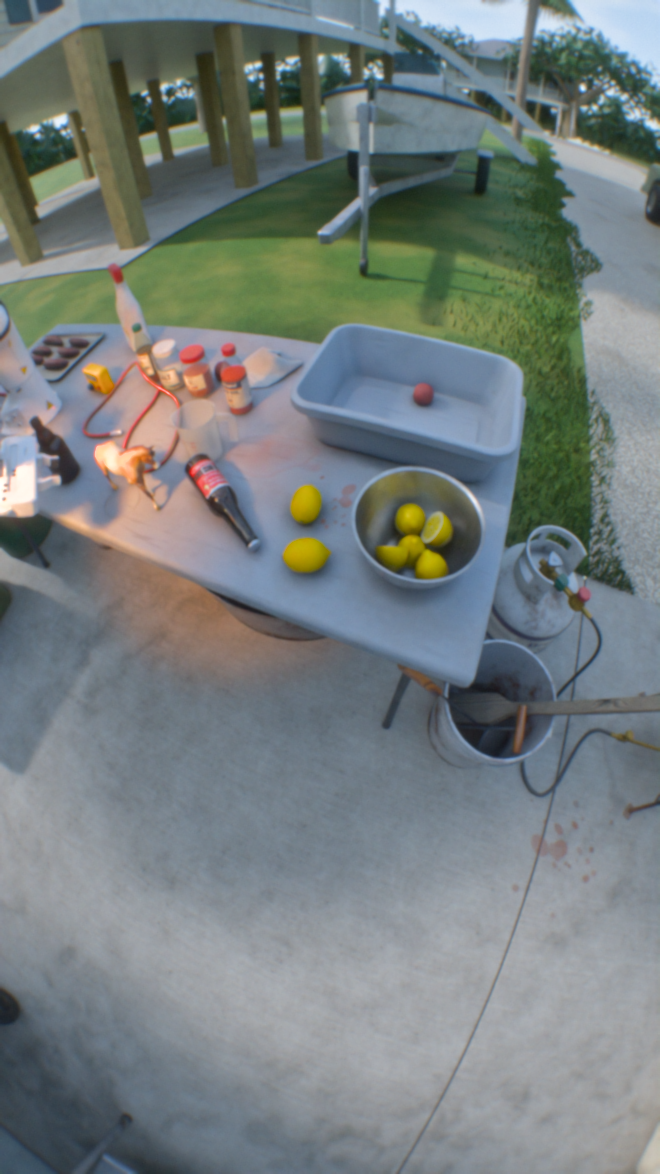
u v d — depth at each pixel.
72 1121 0.577
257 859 1.124
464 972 0.922
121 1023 0.825
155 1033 0.820
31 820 1.148
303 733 1.315
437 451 0.766
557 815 1.135
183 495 0.840
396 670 1.406
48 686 1.397
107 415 0.997
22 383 0.892
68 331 1.304
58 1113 0.584
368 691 1.375
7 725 1.315
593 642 1.413
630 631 1.423
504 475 0.838
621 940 0.896
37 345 1.277
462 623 0.684
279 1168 0.568
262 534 0.783
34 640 1.491
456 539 0.724
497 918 0.998
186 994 0.900
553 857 1.071
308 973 0.947
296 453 0.882
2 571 1.665
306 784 1.236
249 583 0.734
